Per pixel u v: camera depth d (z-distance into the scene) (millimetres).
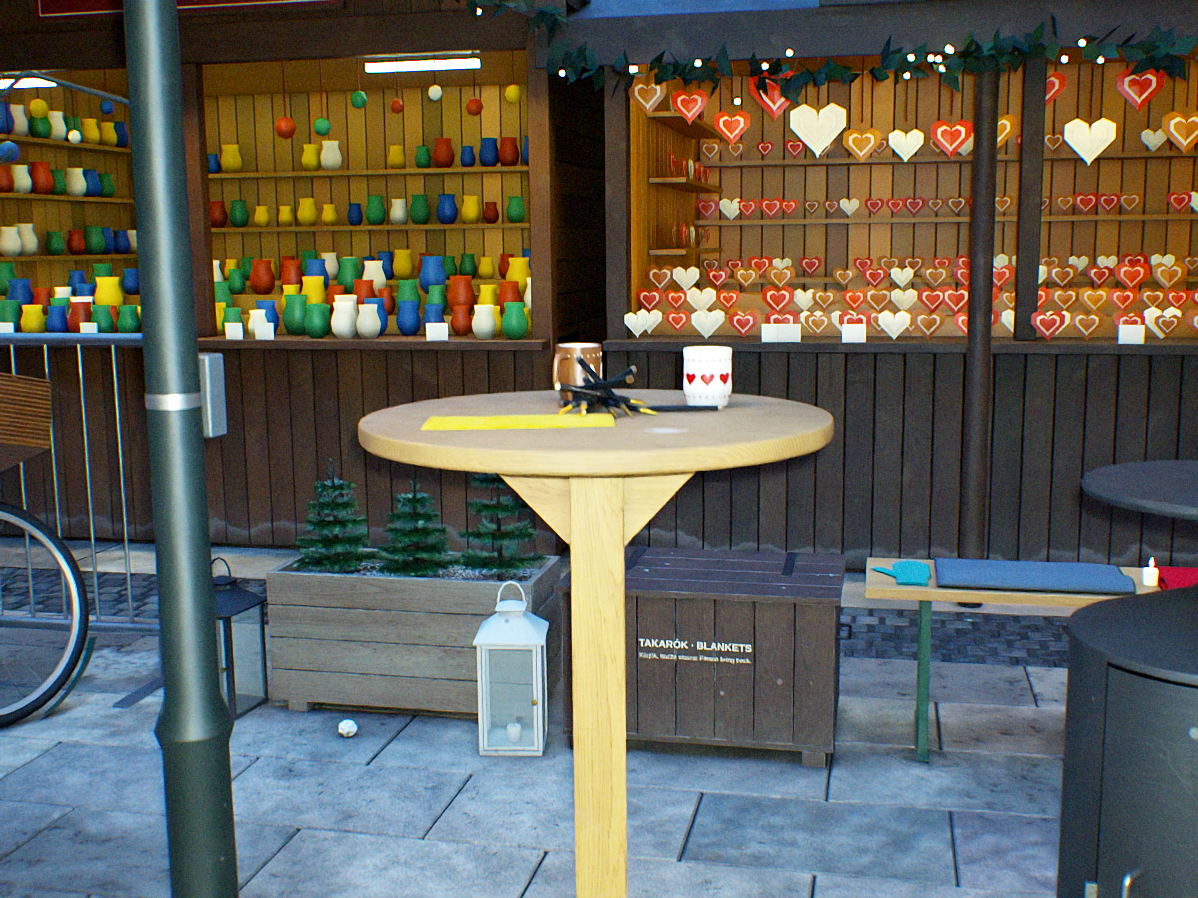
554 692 4013
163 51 1772
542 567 3844
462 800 3240
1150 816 1728
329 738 3655
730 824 3087
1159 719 1704
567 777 3370
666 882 2810
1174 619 1780
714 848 2966
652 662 3468
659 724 3491
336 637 3809
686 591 3400
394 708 3888
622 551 1953
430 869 2881
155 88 1773
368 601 3769
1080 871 1850
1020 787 3275
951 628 4626
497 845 3002
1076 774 1854
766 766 3426
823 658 3368
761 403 2075
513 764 3458
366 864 2907
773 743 3432
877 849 2951
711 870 2861
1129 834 1755
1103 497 1768
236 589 3853
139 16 1757
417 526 3944
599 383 1939
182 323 1830
